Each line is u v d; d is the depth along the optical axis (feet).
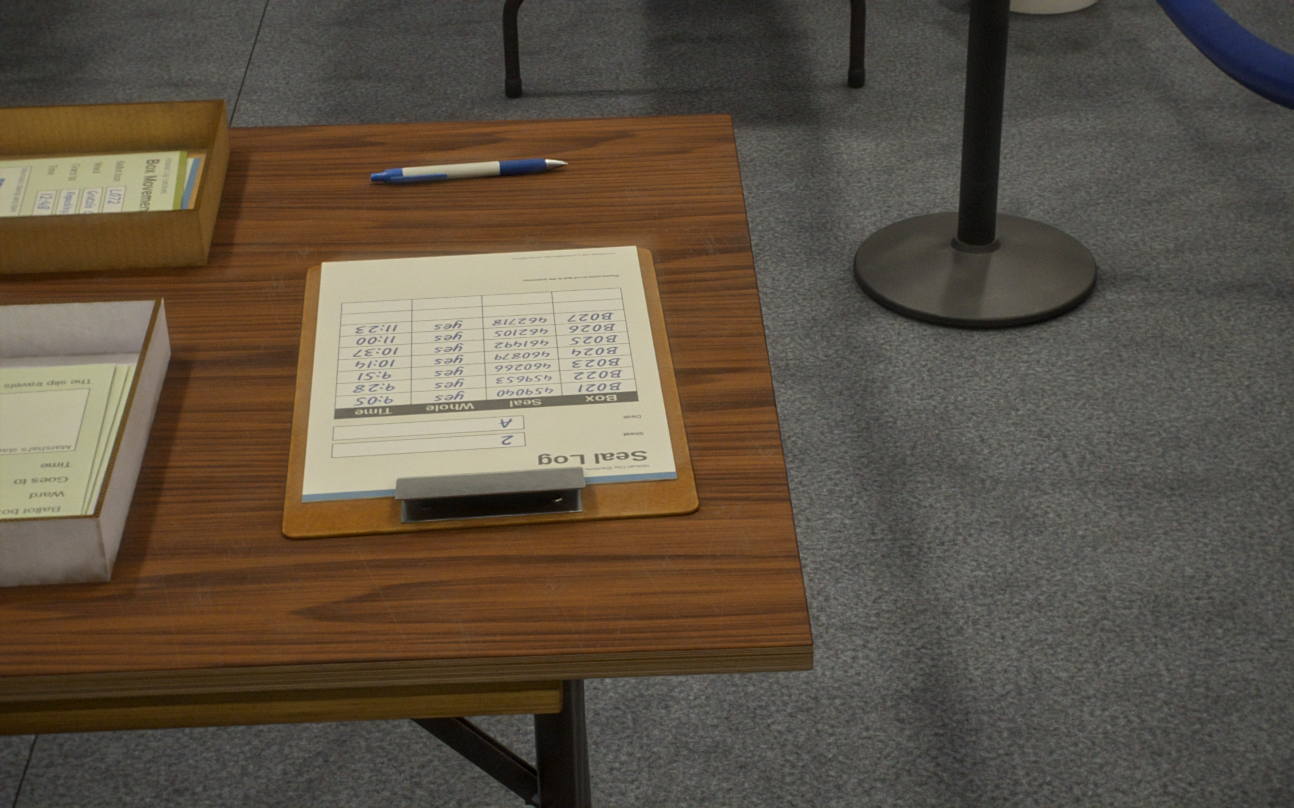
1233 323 10.059
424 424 4.491
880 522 8.747
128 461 4.285
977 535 8.662
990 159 10.138
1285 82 5.465
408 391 4.603
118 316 4.716
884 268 10.383
